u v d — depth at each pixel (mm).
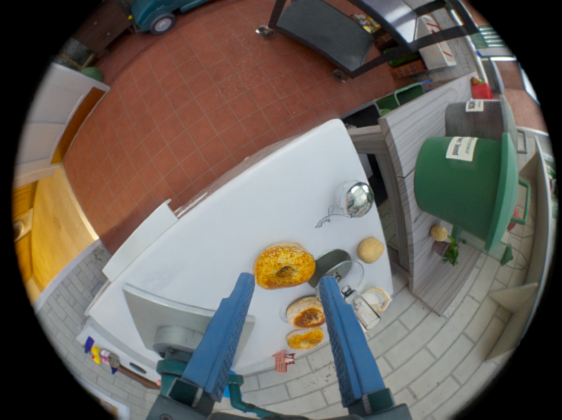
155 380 317
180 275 222
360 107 666
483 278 241
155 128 789
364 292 349
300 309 262
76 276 421
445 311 284
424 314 332
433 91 219
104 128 638
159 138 816
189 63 715
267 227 237
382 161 313
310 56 889
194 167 933
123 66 529
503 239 236
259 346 321
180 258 215
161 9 312
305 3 570
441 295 315
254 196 220
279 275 234
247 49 783
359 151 357
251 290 112
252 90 887
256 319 286
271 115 964
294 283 238
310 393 293
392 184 324
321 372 354
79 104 357
